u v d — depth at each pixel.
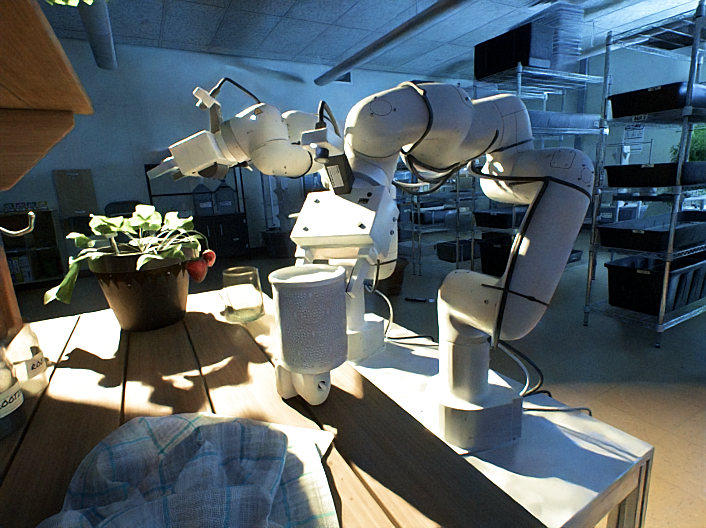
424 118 0.448
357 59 4.738
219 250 5.443
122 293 0.645
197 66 5.321
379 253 0.427
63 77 0.506
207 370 0.523
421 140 0.464
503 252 3.220
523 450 0.605
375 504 0.294
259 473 0.302
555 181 0.477
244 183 5.890
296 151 0.682
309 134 0.411
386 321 1.178
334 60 5.990
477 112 0.525
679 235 2.308
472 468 0.325
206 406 0.437
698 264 2.455
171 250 0.605
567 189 0.478
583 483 0.536
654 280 2.362
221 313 0.755
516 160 0.550
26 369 0.467
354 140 0.454
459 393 0.614
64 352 0.608
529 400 0.735
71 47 4.634
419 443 0.358
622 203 5.794
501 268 3.279
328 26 4.671
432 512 0.284
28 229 0.708
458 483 0.310
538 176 0.501
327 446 0.356
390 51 5.711
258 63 5.704
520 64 2.802
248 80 5.675
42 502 0.312
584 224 6.920
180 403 0.446
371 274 0.858
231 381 0.490
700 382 1.919
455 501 0.293
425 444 0.357
